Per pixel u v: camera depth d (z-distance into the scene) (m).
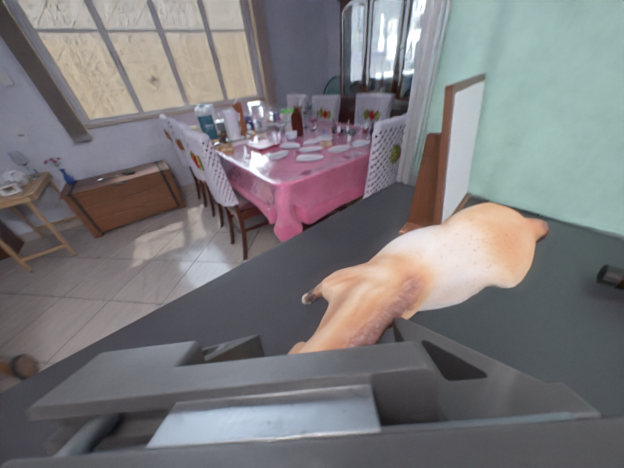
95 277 1.774
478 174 0.583
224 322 0.357
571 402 0.052
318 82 3.557
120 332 0.358
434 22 0.481
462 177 0.497
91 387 0.050
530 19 0.410
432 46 0.501
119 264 1.882
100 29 2.049
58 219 2.405
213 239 2.062
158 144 2.651
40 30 1.849
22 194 1.692
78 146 2.260
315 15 3.093
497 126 0.513
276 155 1.408
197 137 1.185
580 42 0.379
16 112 1.946
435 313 0.338
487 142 0.538
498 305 0.339
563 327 0.305
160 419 0.051
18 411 0.279
